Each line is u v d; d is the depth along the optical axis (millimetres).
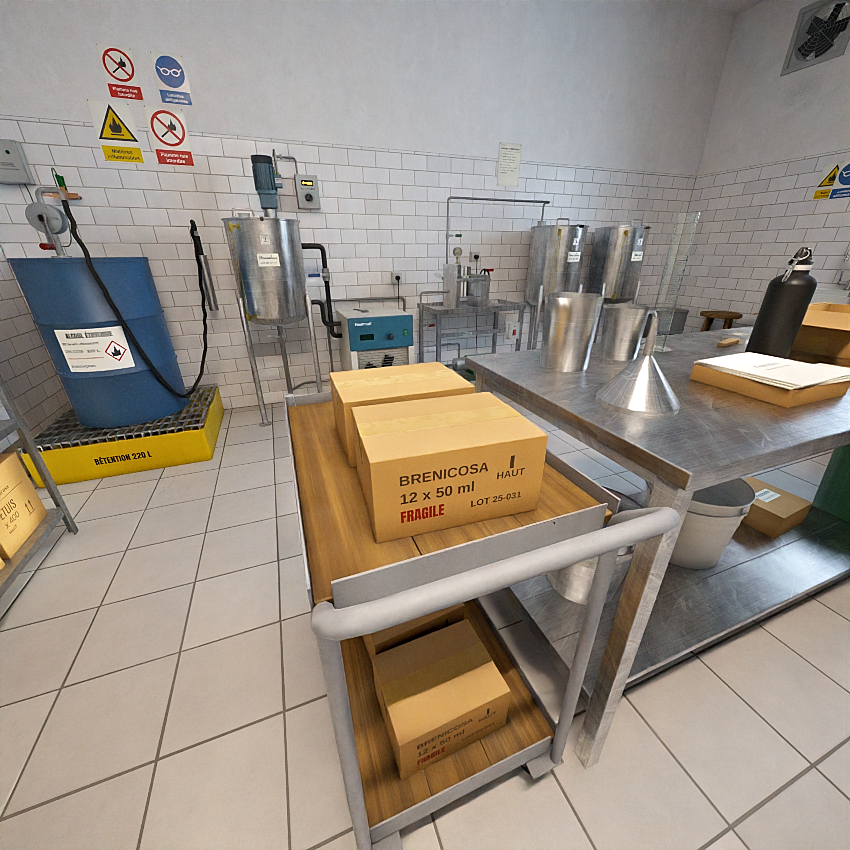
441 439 511
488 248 3295
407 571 455
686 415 704
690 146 3622
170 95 2226
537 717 865
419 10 2489
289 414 922
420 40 2553
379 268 3033
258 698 1063
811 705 1041
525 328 3756
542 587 1138
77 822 833
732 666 1139
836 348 1076
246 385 3017
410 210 2948
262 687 1090
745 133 3353
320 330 3057
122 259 1951
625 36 3017
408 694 790
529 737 829
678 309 4067
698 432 637
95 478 2095
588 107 3131
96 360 1995
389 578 448
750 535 1341
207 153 2388
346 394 675
